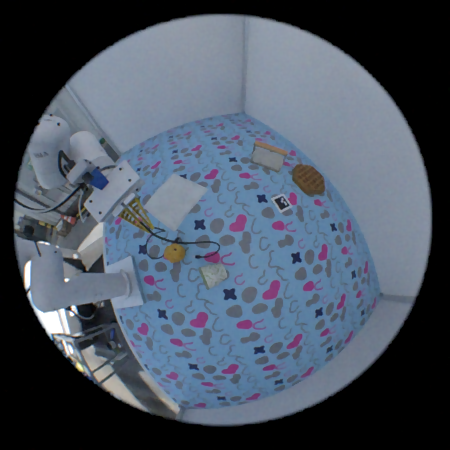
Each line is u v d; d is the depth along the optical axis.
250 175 0.451
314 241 0.334
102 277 0.205
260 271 0.315
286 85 0.298
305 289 0.277
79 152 0.082
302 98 0.292
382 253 0.201
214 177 0.455
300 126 0.424
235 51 0.234
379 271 0.208
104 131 0.407
